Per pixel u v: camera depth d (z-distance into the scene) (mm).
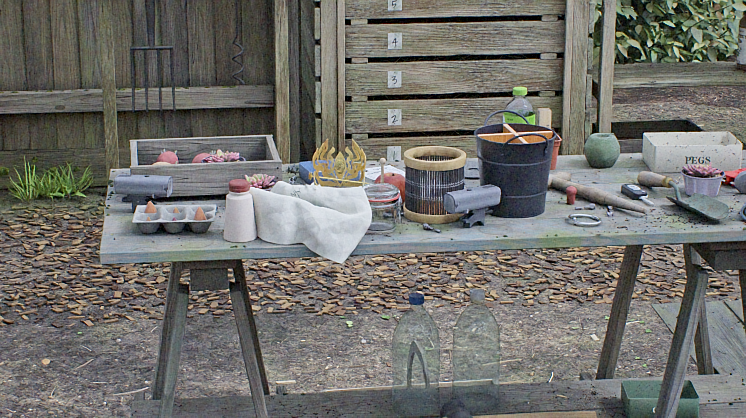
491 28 5990
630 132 6546
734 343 4649
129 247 3014
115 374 4423
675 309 4907
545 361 4513
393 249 3049
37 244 5484
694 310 3204
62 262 5325
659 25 7973
